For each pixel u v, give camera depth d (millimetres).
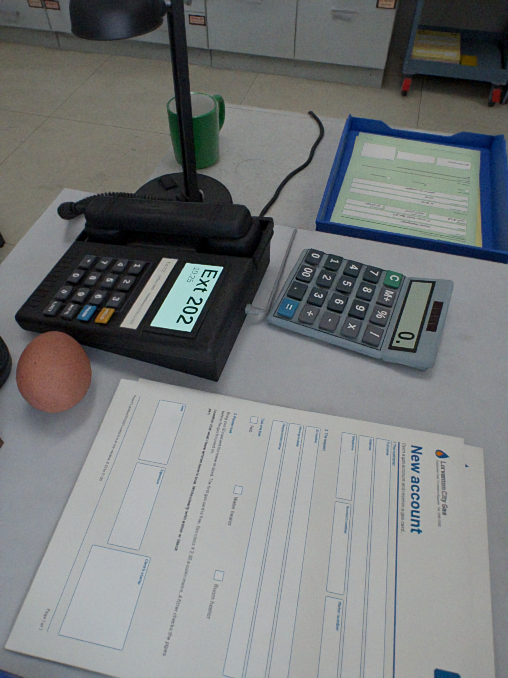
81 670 316
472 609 332
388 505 376
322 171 839
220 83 2428
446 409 432
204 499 379
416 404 435
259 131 918
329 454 401
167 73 2495
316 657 316
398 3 2255
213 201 757
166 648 319
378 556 353
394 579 344
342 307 481
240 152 876
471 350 471
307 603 335
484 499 379
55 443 413
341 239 569
